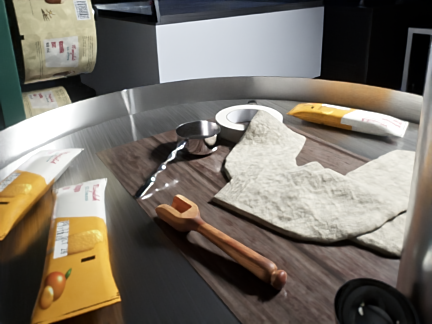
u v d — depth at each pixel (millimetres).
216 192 451
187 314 288
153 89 750
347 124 616
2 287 318
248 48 1816
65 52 764
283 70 2044
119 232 384
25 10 702
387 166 487
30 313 292
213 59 1674
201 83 787
